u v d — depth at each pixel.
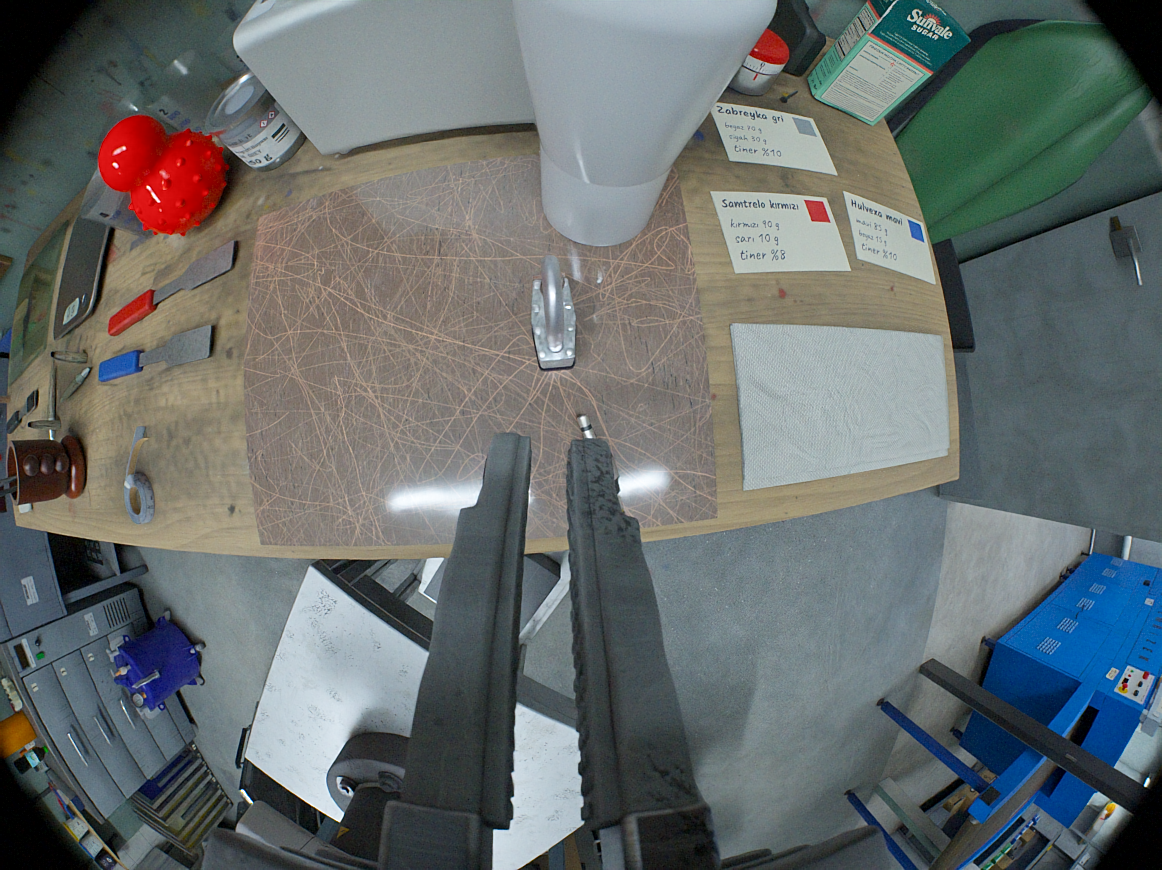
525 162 0.259
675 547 1.203
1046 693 0.801
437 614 0.060
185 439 0.243
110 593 0.838
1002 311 0.775
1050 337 0.612
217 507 0.249
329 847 0.145
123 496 0.235
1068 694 0.658
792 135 0.274
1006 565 1.374
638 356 0.270
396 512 0.261
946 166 0.389
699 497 0.276
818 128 0.276
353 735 0.293
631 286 0.268
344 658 0.291
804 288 0.279
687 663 1.223
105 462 0.230
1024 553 1.393
